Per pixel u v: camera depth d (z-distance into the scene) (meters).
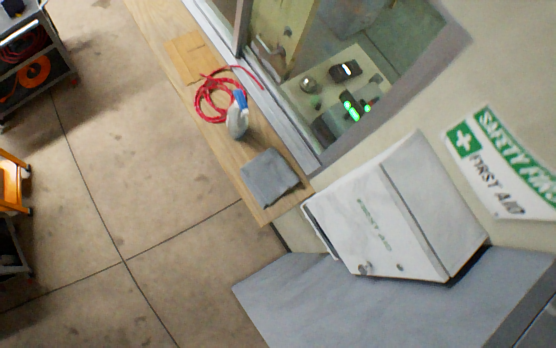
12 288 1.744
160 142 2.304
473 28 0.341
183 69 1.351
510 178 0.360
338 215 0.705
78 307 1.736
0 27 1.726
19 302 1.703
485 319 0.327
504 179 0.370
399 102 0.562
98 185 2.148
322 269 1.080
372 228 0.576
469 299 0.365
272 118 1.245
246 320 1.748
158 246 1.977
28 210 1.952
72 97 2.448
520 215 0.368
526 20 0.276
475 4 0.322
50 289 1.776
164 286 1.853
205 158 2.258
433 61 0.508
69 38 2.706
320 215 0.809
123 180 2.172
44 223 1.997
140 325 1.712
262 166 1.173
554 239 0.349
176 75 1.342
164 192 2.144
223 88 1.309
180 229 2.034
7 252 1.749
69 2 2.903
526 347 0.306
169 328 1.712
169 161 2.243
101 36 2.714
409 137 0.524
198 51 1.392
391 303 0.489
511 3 0.282
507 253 0.397
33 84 2.341
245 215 2.083
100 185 2.149
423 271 0.447
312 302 0.790
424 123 0.515
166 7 1.508
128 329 1.691
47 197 2.086
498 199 0.390
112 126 2.349
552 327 0.316
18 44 2.075
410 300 0.454
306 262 1.363
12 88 2.322
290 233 1.709
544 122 0.301
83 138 2.300
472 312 0.344
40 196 2.085
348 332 0.488
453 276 0.430
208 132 1.235
